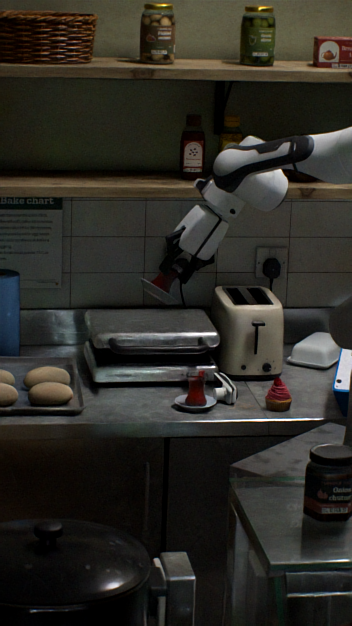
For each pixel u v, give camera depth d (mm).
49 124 4027
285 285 4233
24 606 2038
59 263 4113
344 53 3922
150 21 3833
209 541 3705
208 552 3712
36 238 4085
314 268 4232
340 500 2142
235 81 3856
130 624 2111
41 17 3739
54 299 4148
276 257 4194
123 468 3631
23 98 3998
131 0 3970
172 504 3664
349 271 4250
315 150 3119
